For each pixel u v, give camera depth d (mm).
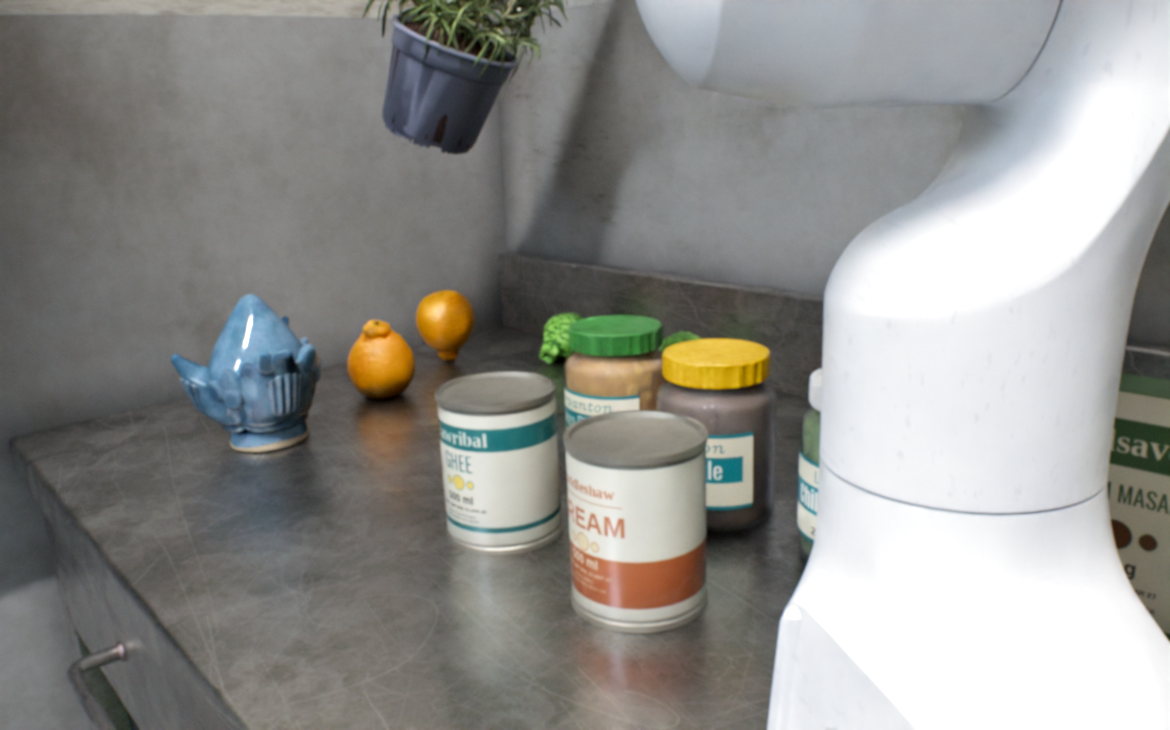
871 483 346
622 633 524
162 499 738
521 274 1238
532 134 1209
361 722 453
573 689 474
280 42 1041
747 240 977
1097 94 299
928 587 332
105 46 921
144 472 799
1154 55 290
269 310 834
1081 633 318
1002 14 286
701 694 466
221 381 813
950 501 327
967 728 308
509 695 471
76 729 1015
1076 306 306
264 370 791
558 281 1182
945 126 789
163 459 829
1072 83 304
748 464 629
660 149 1045
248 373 794
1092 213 299
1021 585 325
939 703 317
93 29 911
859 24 285
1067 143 308
